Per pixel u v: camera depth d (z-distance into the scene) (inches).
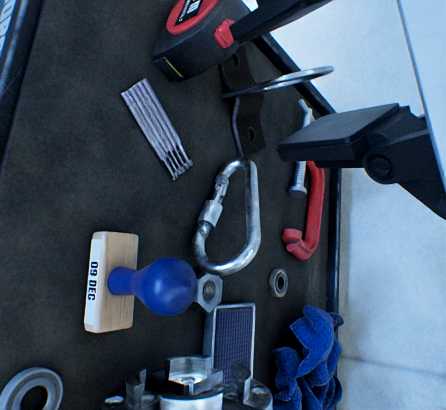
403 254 21.38
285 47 30.76
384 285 21.57
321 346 14.54
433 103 2.92
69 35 9.13
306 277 18.92
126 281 8.43
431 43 2.70
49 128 8.56
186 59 10.92
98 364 9.14
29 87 8.25
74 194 8.94
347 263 23.18
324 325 14.83
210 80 13.59
